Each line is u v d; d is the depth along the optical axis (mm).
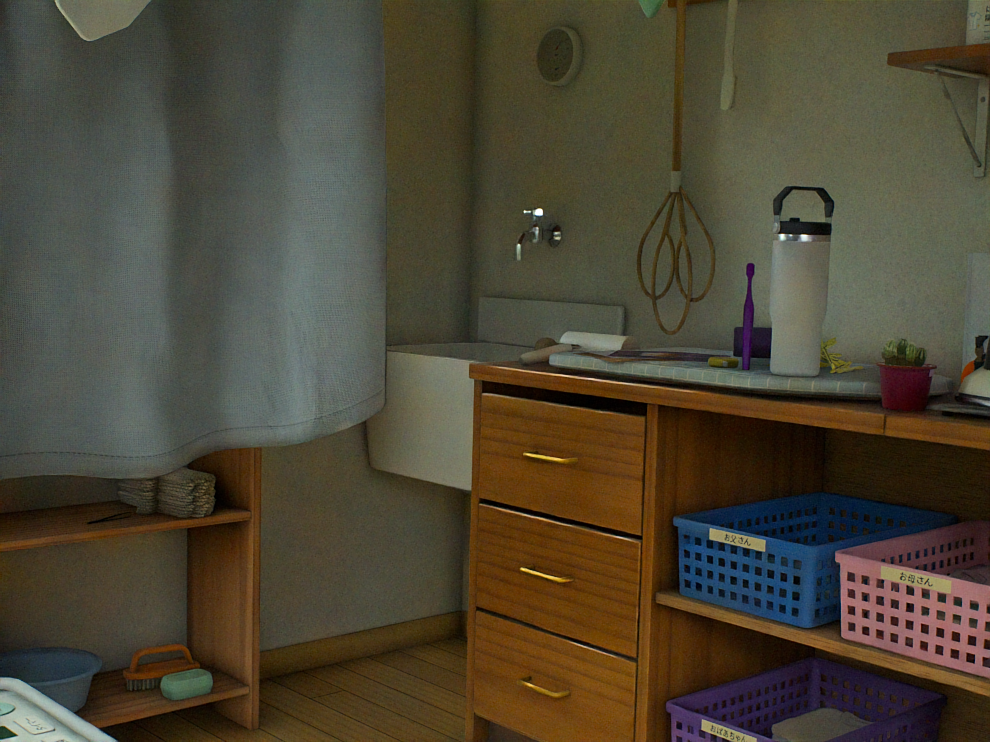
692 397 2151
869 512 2437
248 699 2692
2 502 2584
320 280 982
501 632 2535
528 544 2469
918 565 2154
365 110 985
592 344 2625
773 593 2130
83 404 887
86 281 883
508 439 2498
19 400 863
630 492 2276
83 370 886
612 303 2965
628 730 2301
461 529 3369
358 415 1006
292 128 977
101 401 896
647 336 2893
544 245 3117
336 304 988
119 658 2775
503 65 3196
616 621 2312
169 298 914
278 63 970
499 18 3200
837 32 2512
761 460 2426
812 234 2059
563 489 2395
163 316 912
